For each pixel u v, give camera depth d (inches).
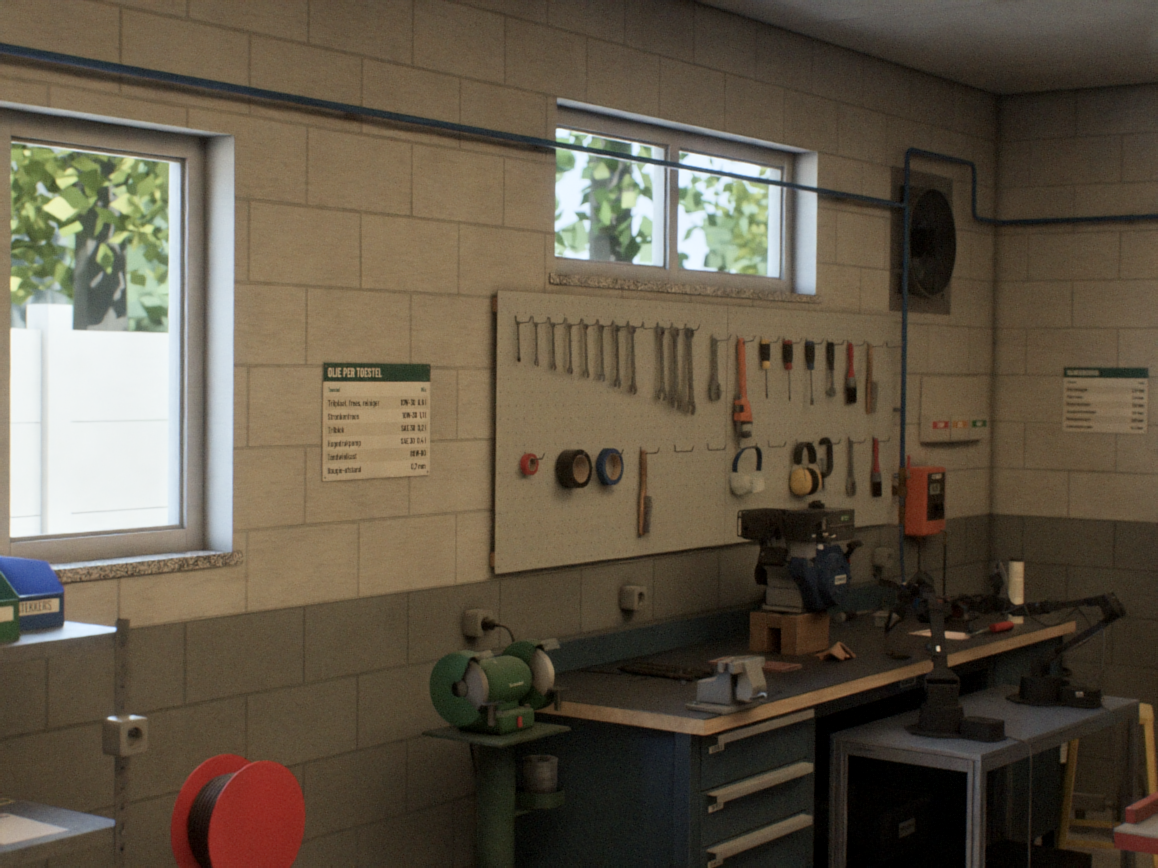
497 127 211.26
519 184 214.79
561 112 227.57
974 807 209.32
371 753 197.00
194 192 180.26
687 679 217.28
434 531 204.29
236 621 180.80
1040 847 245.90
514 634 216.32
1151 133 306.69
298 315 186.50
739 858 203.47
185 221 179.83
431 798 205.10
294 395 186.35
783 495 264.14
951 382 309.50
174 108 172.74
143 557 173.96
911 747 213.58
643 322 230.33
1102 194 311.60
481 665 192.50
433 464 203.85
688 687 213.12
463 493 208.14
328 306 189.93
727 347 250.93
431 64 201.79
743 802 203.83
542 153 218.15
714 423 248.74
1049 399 317.54
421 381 201.63
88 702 166.54
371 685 196.71
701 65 245.40
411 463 200.67
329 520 190.89
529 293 215.43
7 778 159.73
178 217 179.69
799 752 213.64
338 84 190.23
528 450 216.08
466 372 207.99
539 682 198.50
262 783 162.18
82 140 169.27
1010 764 255.85
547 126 218.79
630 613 235.47
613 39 229.10
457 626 207.92
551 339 219.08
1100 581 313.03
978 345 318.35
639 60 233.77
